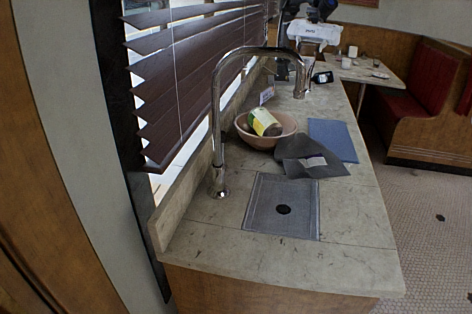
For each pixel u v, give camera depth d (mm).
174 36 561
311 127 982
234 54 485
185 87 666
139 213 584
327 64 1854
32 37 265
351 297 498
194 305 650
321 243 547
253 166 780
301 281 474
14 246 263
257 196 684
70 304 356
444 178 2213
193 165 640
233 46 1117
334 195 675
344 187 702
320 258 515
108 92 426
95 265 421
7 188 248
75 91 359
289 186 746
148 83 524
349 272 483
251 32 1501
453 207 1880
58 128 337
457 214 1810
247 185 708
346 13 2714
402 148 2267
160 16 499
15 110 247
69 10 312
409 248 1579
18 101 249
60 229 337
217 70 509
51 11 282
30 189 281
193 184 657
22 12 241
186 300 644
